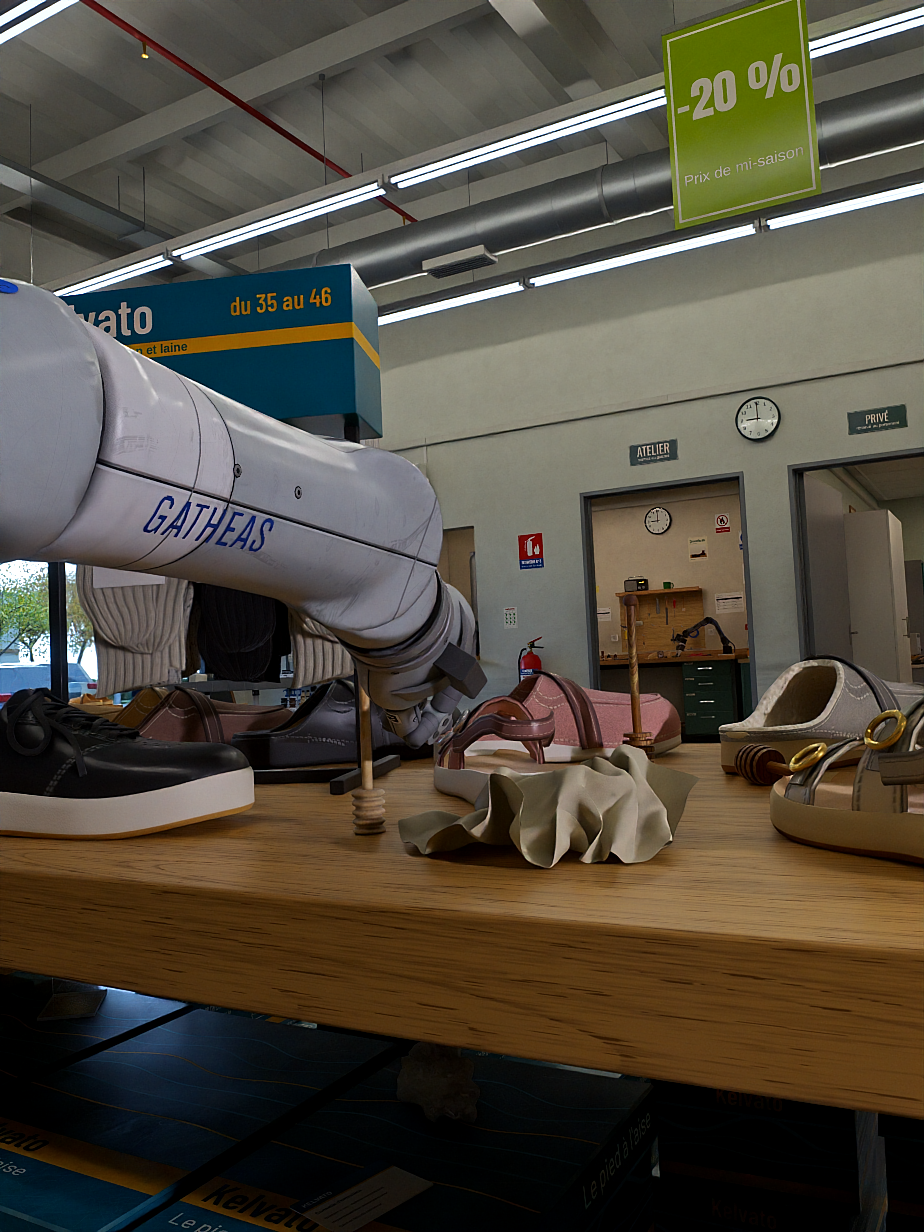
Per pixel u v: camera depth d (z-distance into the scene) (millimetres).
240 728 1198
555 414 7449
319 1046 804
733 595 10537
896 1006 322
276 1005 448
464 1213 545
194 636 1051
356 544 377
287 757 1064
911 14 3873
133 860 551
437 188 7204
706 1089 995
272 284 890
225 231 5617
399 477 403
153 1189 583
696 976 355
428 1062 667
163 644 1010
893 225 6355
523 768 758
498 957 394
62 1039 843
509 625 7626
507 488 7669
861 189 5527
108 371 254
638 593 10917
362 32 5193
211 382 893
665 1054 360
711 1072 351
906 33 5484
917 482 10337
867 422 6402
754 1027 345
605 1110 664
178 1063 780
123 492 260
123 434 254
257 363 888
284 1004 445
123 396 255
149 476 267
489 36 5383
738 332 6830
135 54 5470
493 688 7681
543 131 4655
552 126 4629
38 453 222
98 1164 617
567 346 7455
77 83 5707
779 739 796
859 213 6459
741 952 348
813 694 921
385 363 8254
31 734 661
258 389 887
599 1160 609
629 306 7223
